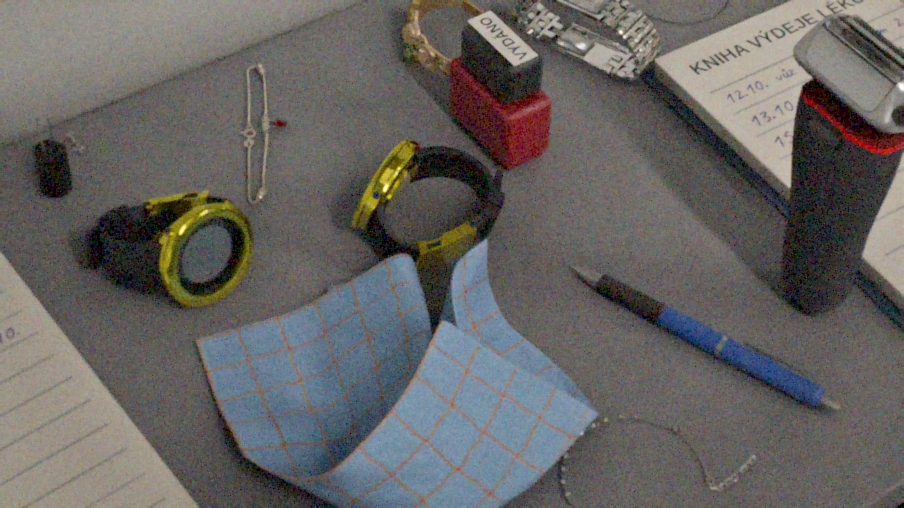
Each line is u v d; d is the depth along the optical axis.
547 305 0.781
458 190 0.836
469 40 0.829
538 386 0.699
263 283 0.784
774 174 0.836
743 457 0.721
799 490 0.709
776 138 0.854
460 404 0.679
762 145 0.849
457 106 0.861
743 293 0.792
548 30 0.928
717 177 0.850
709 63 0.896
